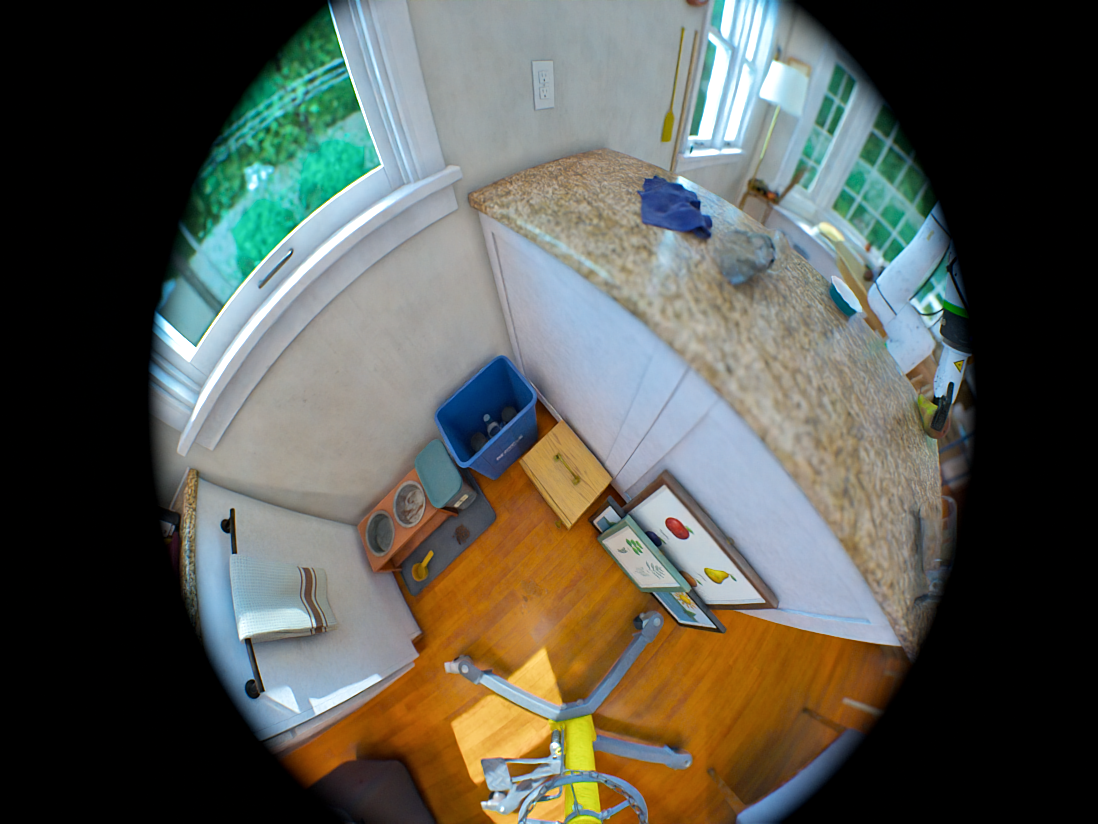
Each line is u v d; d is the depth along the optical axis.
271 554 0.368
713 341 0.277
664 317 0.295
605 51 0.400
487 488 1.089
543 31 0.297
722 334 0.282
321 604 0.417
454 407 0.912
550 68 0.378
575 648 0.798
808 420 0.227
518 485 1.094
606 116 0.579
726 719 0.576
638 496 0.654
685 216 0.386
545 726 0.646
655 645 0.782
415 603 0.857
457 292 0.679
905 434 0.199
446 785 0.468
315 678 0.277
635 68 0.482
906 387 0.242
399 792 0.342
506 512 1.044
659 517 0.633
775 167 1.450
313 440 0.524
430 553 0.921
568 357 0.662
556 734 0.548
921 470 0.164
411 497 0.924
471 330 0.816
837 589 0.224
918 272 0.226
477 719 0.648
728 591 0.512
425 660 0.748
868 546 0.148
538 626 0.840
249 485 0.366
